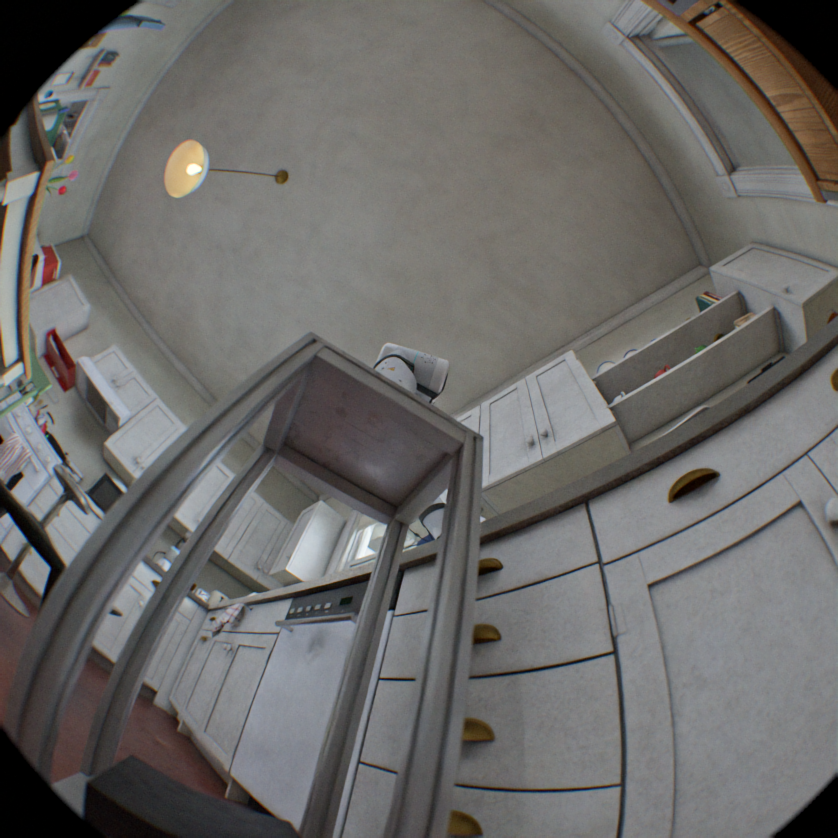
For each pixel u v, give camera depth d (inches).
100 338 79.91
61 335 60.09
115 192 62.93
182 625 57.12
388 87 51.60
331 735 12.60
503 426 61.55
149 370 98.61
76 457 61.45
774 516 10.83
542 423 52.96
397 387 21.86
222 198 72.09
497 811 8.34
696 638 10.48
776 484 11.71
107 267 84.37
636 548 16.83
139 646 9.86
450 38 39.45
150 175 62.18
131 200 67.21
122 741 11.13
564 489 23.78
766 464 12.95
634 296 78.12
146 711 28.36
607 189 62.17
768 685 5.59
